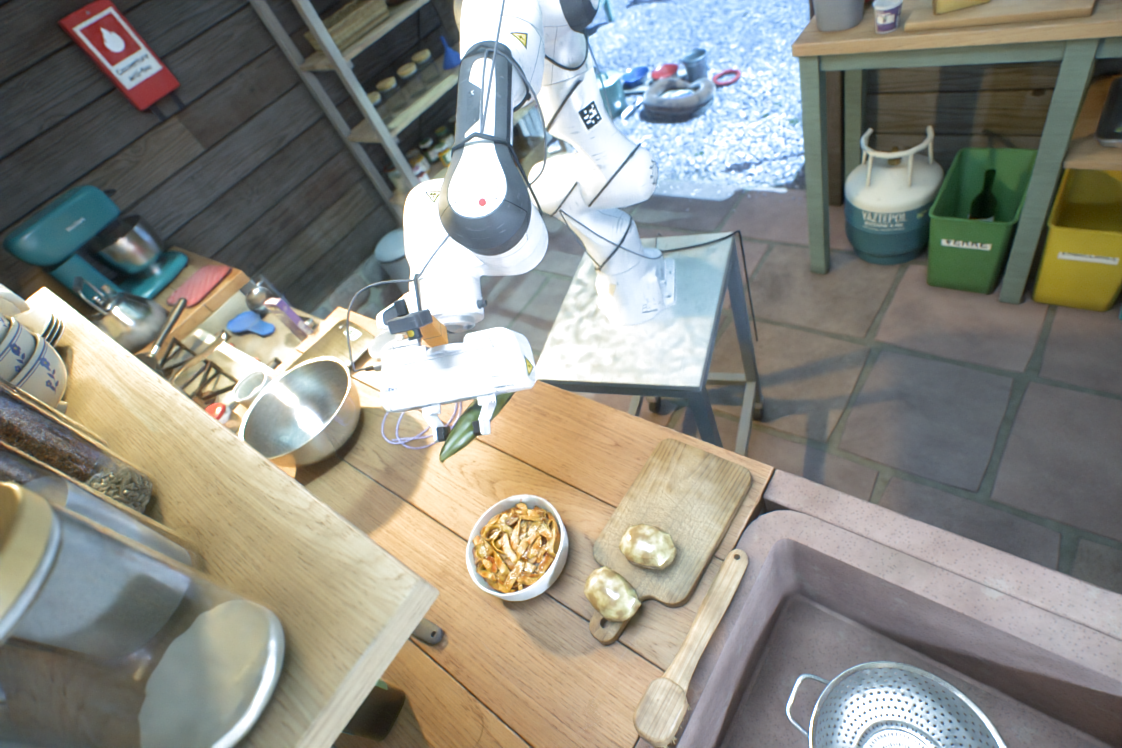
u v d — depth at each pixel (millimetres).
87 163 1948
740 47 3662
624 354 1242
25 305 873
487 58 660
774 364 2015
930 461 1626
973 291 1922
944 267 1911
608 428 951
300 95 2412
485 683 753
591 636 746
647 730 612
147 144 2059
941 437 1659
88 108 1915
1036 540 1420
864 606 770
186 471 531
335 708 345
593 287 1421
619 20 4680
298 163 2475
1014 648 623
